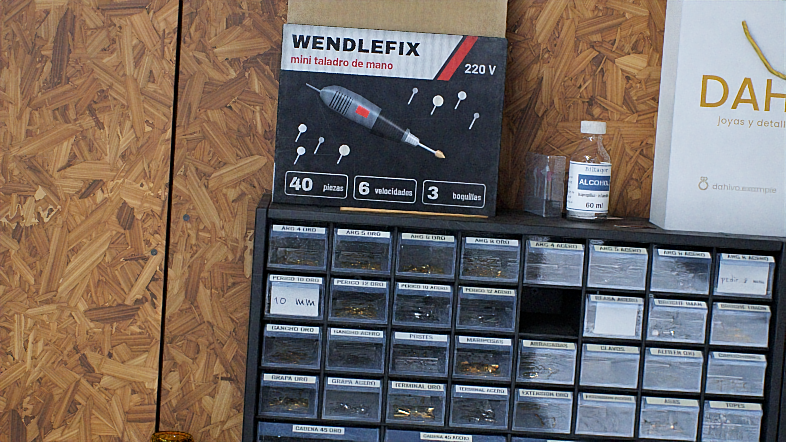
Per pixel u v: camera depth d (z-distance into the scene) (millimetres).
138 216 1891
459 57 1764
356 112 1769
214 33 1875
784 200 1780
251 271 1899
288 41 1763
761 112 1770
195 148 1886
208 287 1900
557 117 1893
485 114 1768
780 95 1769
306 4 1832
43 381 1904
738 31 1762
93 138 1882
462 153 1772
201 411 1912
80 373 1905
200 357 1906
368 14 1831
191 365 1907
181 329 1903
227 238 1895
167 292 1899
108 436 1912
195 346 1905
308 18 1831
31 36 1871
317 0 1832
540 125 1893
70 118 1879
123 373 1906
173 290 1899
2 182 1884
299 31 1762
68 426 1910
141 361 1905
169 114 1882
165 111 1881
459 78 1766
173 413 1911
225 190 1891
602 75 1890
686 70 1764
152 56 1876
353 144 1772
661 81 1841
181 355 1906
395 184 1775
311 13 1831
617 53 1889
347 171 1775
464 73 1765
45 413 1908
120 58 1875
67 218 1889
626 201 1903
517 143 1894
